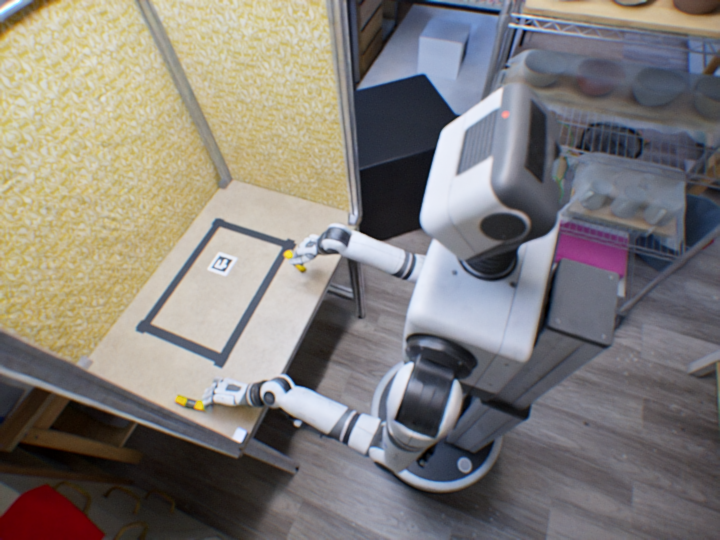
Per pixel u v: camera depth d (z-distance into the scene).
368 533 1.584
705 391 1.795
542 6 1.037
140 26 1.025
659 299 2.044
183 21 1.018
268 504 1.657
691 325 1.962
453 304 0.573
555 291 0.612
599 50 3.221
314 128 1.150
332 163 1.245
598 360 1.897
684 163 2.527
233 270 1.320
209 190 1.474
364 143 1.873
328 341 2.025
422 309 0.573
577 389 1.831
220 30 0.997
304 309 1.228
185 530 1.353
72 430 1.666
